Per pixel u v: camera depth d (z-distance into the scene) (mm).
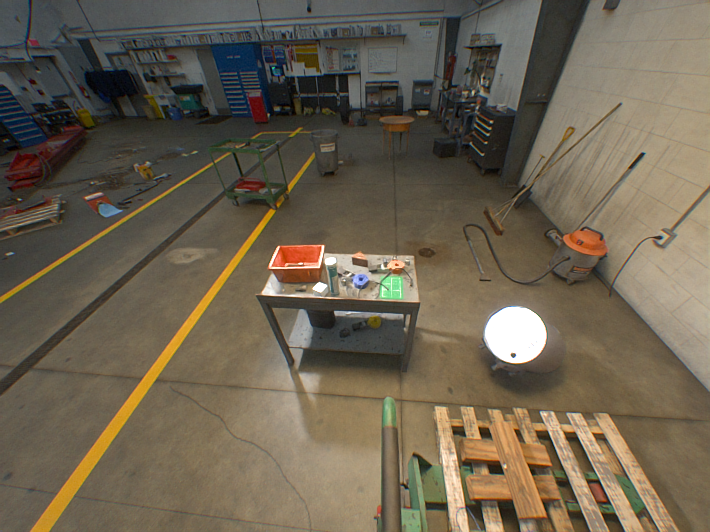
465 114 4947
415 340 2006
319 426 1559
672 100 1911
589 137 2717
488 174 4610
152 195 4330
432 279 2535
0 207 4171
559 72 3165
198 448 1485
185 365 1895
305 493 1319
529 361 1406
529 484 1090
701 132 1725
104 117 10072
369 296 1381
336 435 1520
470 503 1214
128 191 4502
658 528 1098
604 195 2389
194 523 1239
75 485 1359
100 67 9119
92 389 1769
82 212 3918
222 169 5234
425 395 1683
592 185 2661
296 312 2259
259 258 2879
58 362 1937
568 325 2069
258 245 3078
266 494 1319
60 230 3508
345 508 1270
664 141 1964
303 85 9476
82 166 5728
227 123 8976
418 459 1253
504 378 1753
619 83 2368
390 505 405
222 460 1437
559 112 3210
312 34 8275
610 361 1821
